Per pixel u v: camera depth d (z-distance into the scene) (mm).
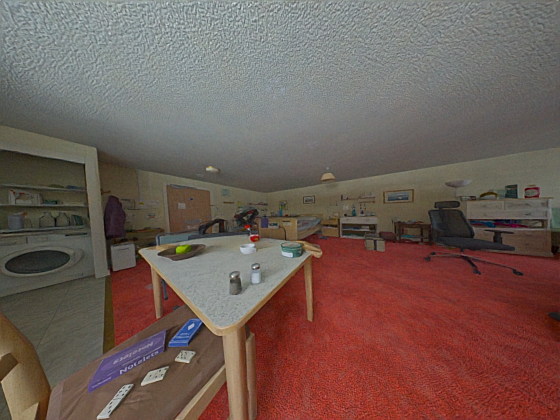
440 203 1943
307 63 748
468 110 1147
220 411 470
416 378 545
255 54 698
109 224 1675
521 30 634
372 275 1417
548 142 1778
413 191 2858
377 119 1226
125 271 1718
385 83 880
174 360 356
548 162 1987
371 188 3321
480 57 743
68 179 1756
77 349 707
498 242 1464
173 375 323
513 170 2160
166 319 499
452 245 1509
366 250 2309
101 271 1567
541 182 2027
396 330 764
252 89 894
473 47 696
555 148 1951
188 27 590
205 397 311
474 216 2131
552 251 1877
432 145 1764
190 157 1908
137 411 265
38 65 718
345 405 475
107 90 870
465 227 1744
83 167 1856
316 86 886
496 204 2002
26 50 653
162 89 875
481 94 988
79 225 1593
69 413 264
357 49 690
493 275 1342
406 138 1571
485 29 627
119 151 1674
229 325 258
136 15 551
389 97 990
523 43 685
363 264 1713
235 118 1159
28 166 1544
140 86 850
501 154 2140
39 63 709
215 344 397
